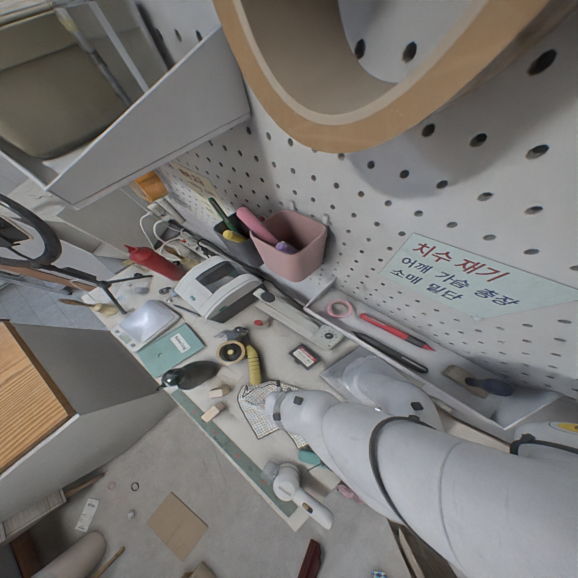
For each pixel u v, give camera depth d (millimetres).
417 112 52
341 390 528
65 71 120
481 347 233
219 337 640
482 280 148
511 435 599
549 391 226
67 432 576
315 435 232
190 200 421
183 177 329
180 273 731
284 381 561
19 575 922
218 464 1077
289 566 886
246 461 491
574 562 66
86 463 856
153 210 636
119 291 768
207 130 133
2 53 103
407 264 183
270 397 342
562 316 135
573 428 128
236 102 132
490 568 79
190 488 1045
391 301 269
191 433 1156
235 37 62
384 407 299
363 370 476
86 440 699
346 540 901
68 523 1038
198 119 125
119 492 1071
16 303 1741
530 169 84
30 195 597
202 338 645
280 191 204
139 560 947
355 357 560
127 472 1107
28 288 1803
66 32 110
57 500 904
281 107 72
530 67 65
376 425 154
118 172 118
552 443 117
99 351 879
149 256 589
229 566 906
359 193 149
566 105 67
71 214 569
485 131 83
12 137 125
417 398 274
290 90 68
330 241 229
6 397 586
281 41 64
